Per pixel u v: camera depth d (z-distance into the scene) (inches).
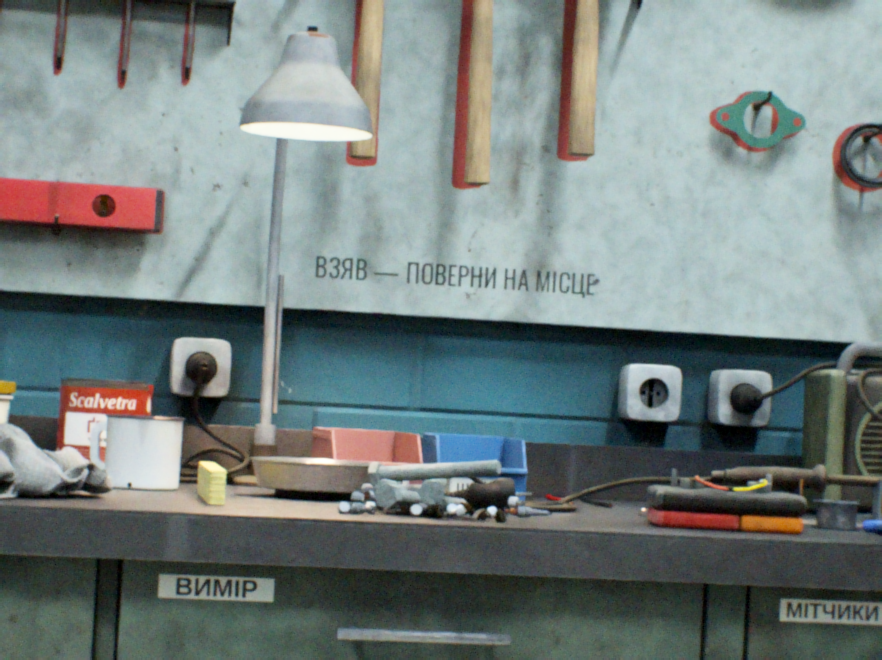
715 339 114.94
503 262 111.66
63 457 88.03
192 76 109.21
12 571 83.33
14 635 83.30
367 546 83.63
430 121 111.17
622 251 112.71
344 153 110.41
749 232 113.87
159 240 108.77
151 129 108.82
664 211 113.13
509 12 111.97
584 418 113.63
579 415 113.53
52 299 109.14
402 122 110.93
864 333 114.80
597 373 113.73
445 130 111.29
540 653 86.68
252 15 109.77
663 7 113.33
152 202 107.38
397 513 89.61
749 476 100.57
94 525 81.93
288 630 85.04
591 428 113.67
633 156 112.91
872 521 95.24
